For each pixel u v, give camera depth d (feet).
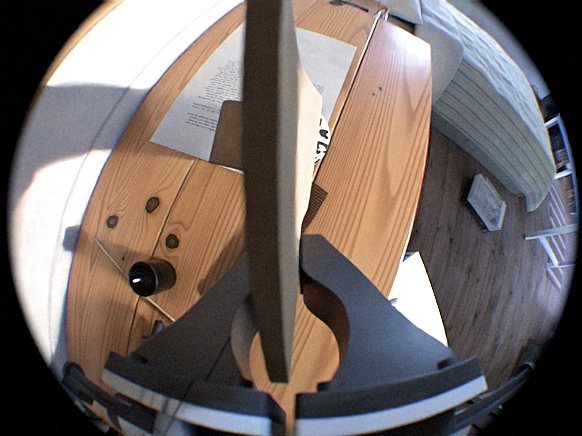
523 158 2.667
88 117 0.546
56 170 0.474
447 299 3.403
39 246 0.442
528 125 2.208
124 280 0.703
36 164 0.354
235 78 0.879
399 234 0.841
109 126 0.697
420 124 0.944
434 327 1.743
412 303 1.758
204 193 0.790
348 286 0.221
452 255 3.541
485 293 3.520
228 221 0.784
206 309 0.201
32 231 0.393
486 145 3.114
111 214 0.734
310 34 0.976
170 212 0.767
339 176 0.851
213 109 0.844
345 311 0.195
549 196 4.561
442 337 1.734
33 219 0.393
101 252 0.704
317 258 0.263
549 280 3.994
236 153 0.765
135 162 0.778
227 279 0.238
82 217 0.714
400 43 1.059
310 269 0.248
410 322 0.172
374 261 0.814
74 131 0.502
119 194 0.750
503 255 3.736
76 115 0.476
